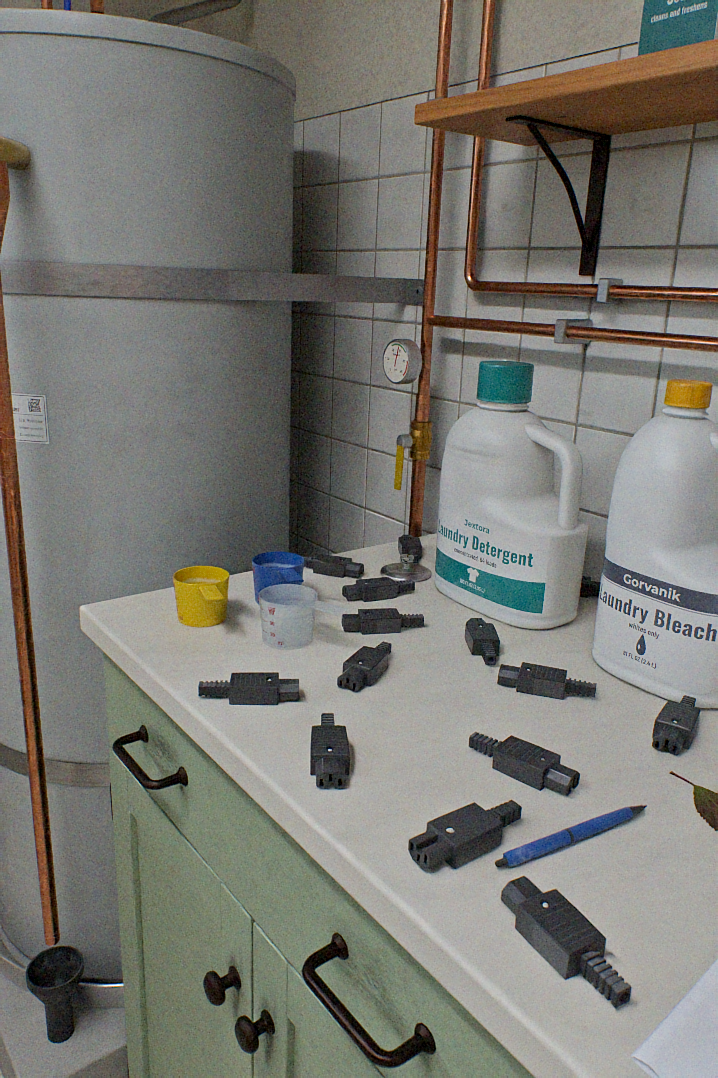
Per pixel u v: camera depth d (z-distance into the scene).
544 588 0.895
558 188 1.042
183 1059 0.976
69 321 1.038
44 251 1.013
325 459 1.552
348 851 0.550
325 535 1.592
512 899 0.495
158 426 1.104
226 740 0.677
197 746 0.773
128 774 0.951
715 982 0.445
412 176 1.249
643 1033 0.422
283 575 0.913
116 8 1.519
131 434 1.094
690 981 0.456
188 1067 0.966
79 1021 1.302
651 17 0.794
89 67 0.957
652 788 0.632
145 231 1.027
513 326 1.067
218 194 1.066
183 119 1.012
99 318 1.041
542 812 0.598
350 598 0.975
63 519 1.116
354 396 1.450
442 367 1.260
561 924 0.467
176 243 1.048
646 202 0.948
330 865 0.565
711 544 0.768
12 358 1.059
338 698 0.751
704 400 0.745
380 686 0.776
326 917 0.622
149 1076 1.101
